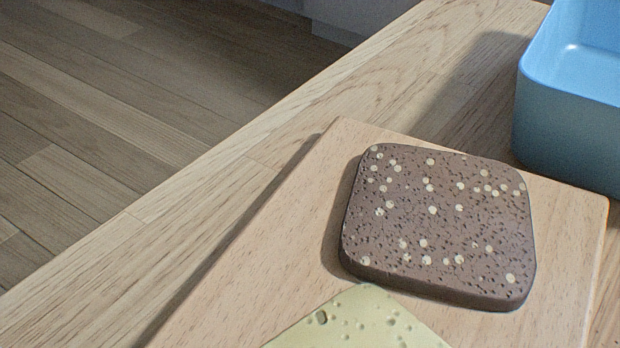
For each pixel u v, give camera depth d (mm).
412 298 255
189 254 293
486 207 289
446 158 317
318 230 284
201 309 246
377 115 395
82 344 251
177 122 1903
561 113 314
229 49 2294
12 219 1537
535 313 251
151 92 2034
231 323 241
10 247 1461
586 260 276
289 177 314
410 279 251
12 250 1454
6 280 1380
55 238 1492
